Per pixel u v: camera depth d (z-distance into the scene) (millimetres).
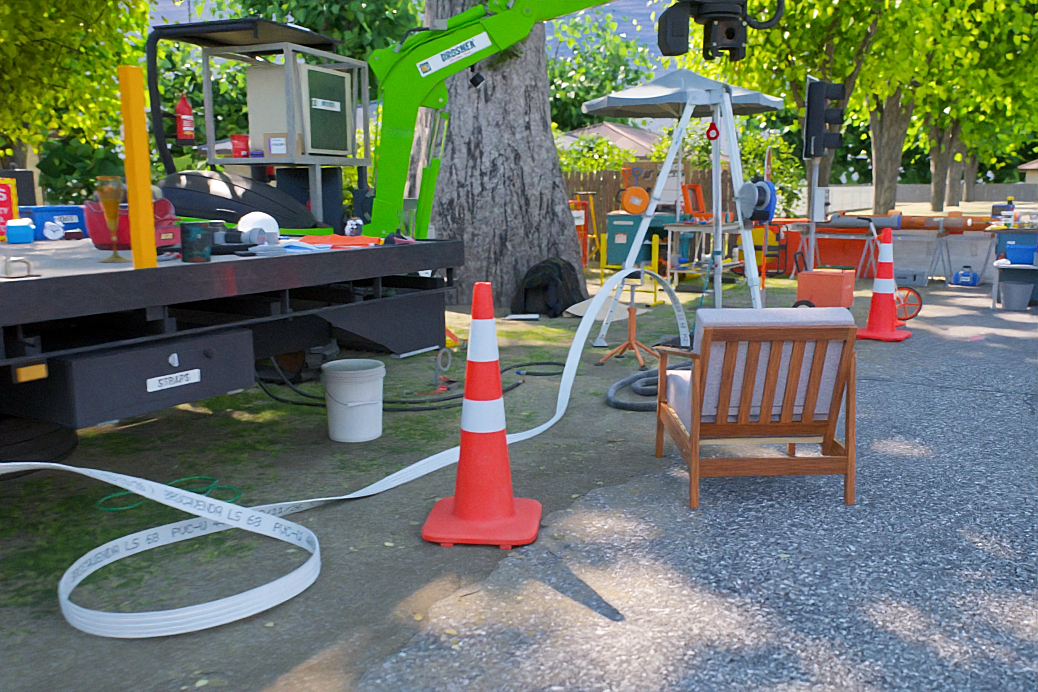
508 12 6151
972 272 10994
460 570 2876
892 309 7184
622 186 13569
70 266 2951
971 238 10846
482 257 9298
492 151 9289
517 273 9283
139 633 2421
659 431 4034
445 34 6259
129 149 2702
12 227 4200
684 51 6380
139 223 2730
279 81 6219
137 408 2833
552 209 9602
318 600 2670
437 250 3990
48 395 2717
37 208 4463
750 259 6341
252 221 4534
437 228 9345
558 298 8514
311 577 2753
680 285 10549
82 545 3090
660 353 3950
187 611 2430
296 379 5560
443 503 3366
